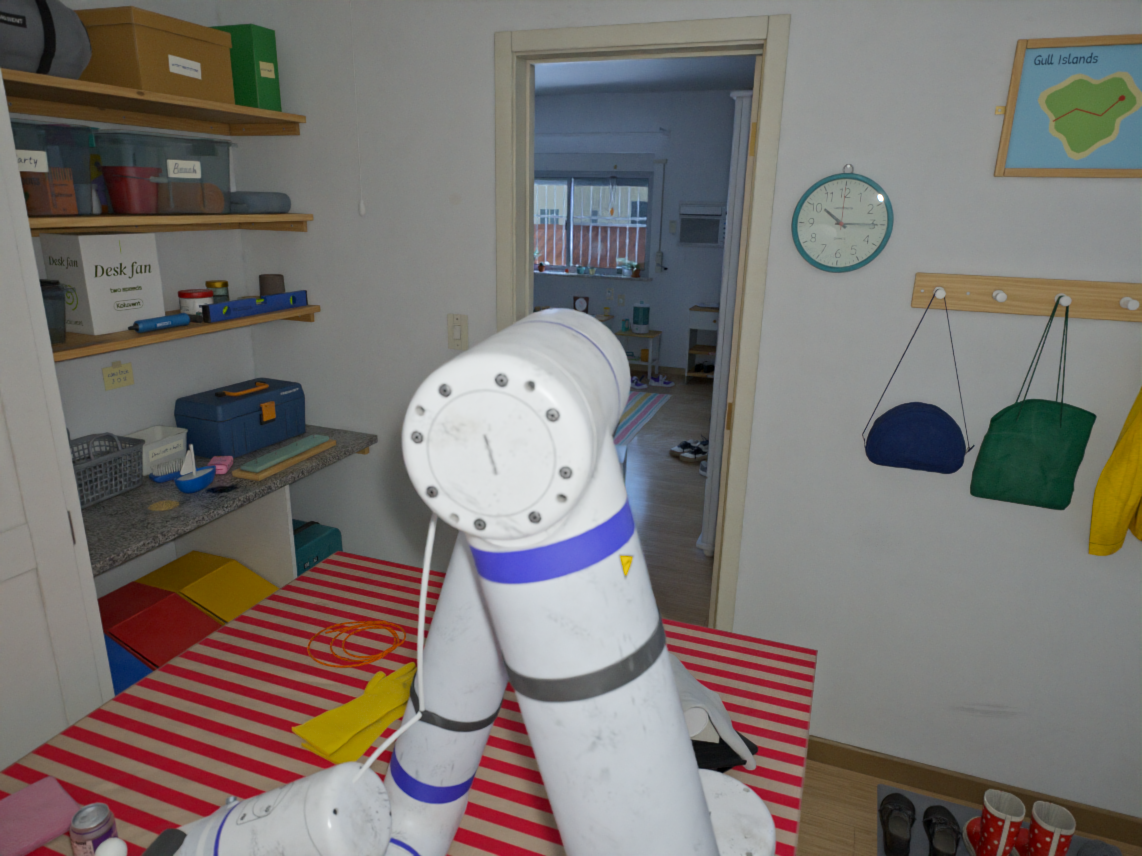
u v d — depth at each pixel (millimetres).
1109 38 1679
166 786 1279
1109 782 2121
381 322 2595
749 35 1941
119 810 1228
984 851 1966
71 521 1503
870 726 2337
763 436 2217
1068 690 2095
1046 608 2059
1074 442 1850
